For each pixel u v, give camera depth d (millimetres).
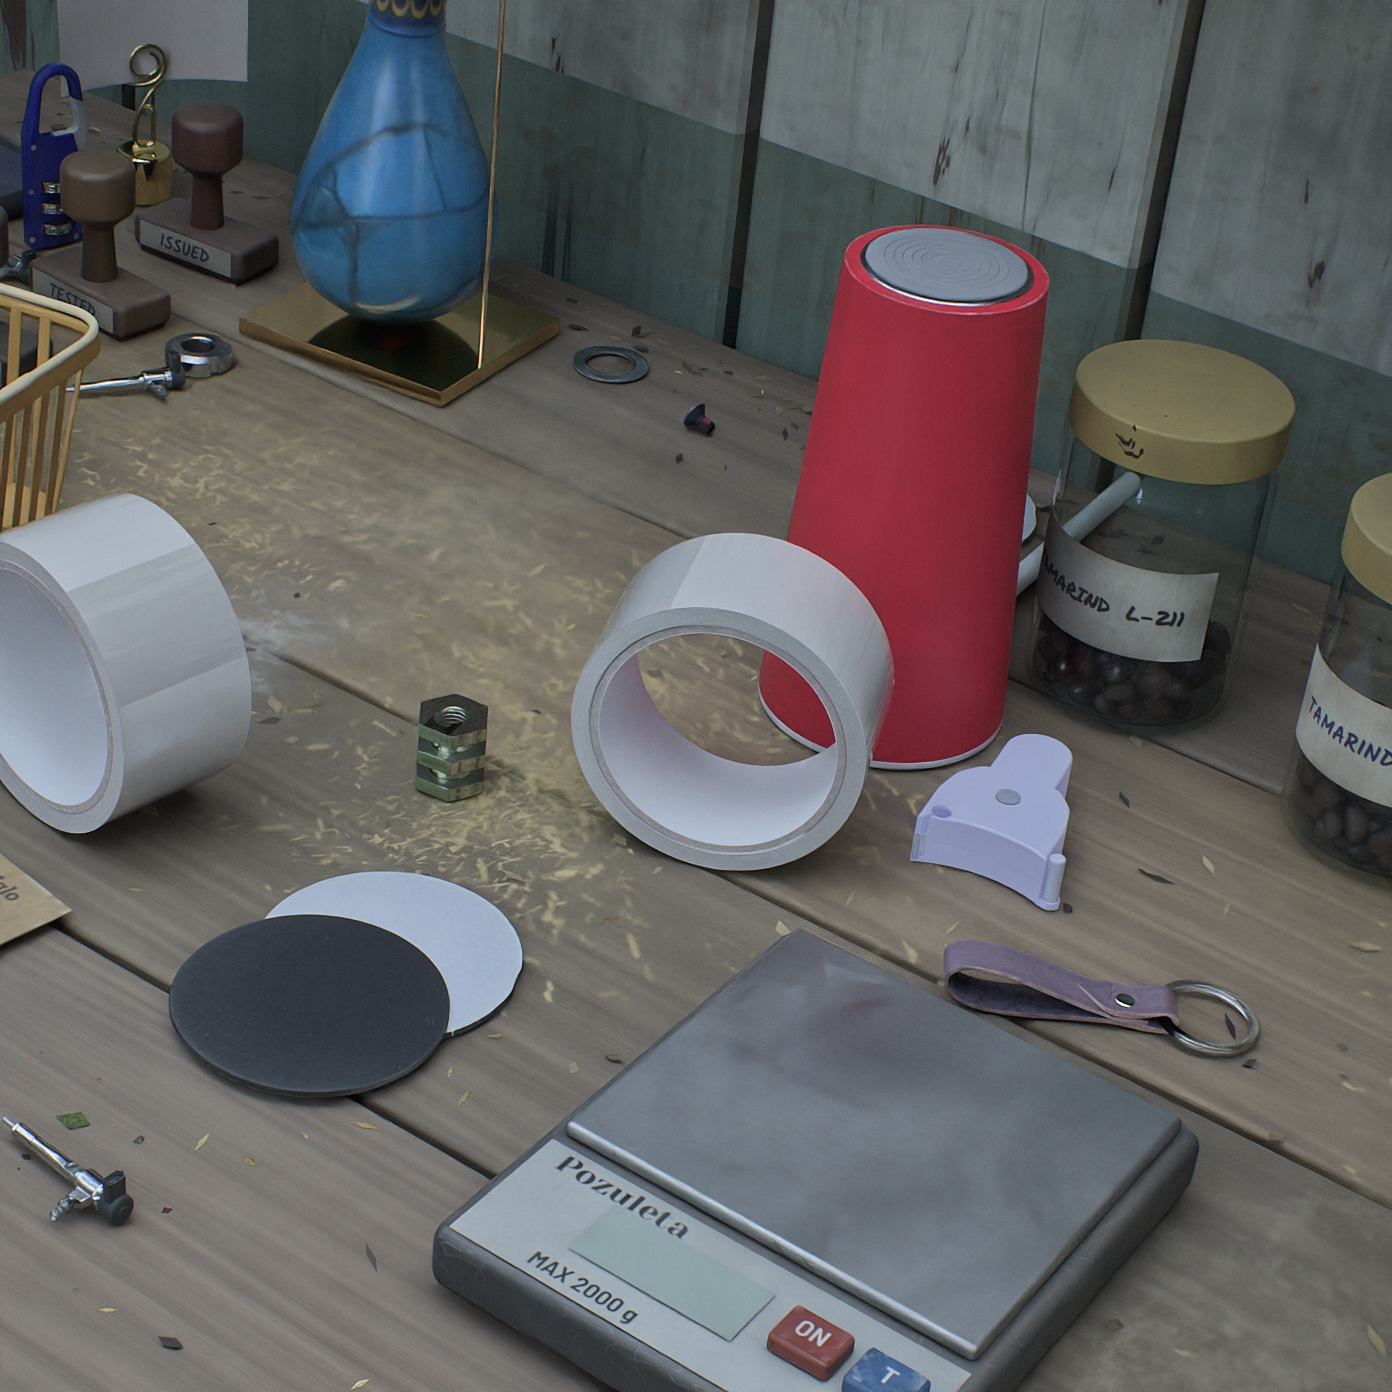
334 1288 760
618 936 896
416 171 1153
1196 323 1153
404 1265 769
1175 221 1140
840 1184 767
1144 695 1011
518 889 911
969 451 929
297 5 1363
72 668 945
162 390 1150
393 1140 809
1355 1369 770
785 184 1242
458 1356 744
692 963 888
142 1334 740
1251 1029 880
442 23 1148
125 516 890
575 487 1134
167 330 1209
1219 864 958
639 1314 727
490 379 1200
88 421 1137
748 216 1276
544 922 898
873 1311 736
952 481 933
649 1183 768
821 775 934
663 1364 717
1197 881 949
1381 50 1064
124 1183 766
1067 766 963
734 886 923
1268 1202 822
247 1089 821
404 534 1087
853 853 944
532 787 957
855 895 925
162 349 1194
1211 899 941
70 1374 726
